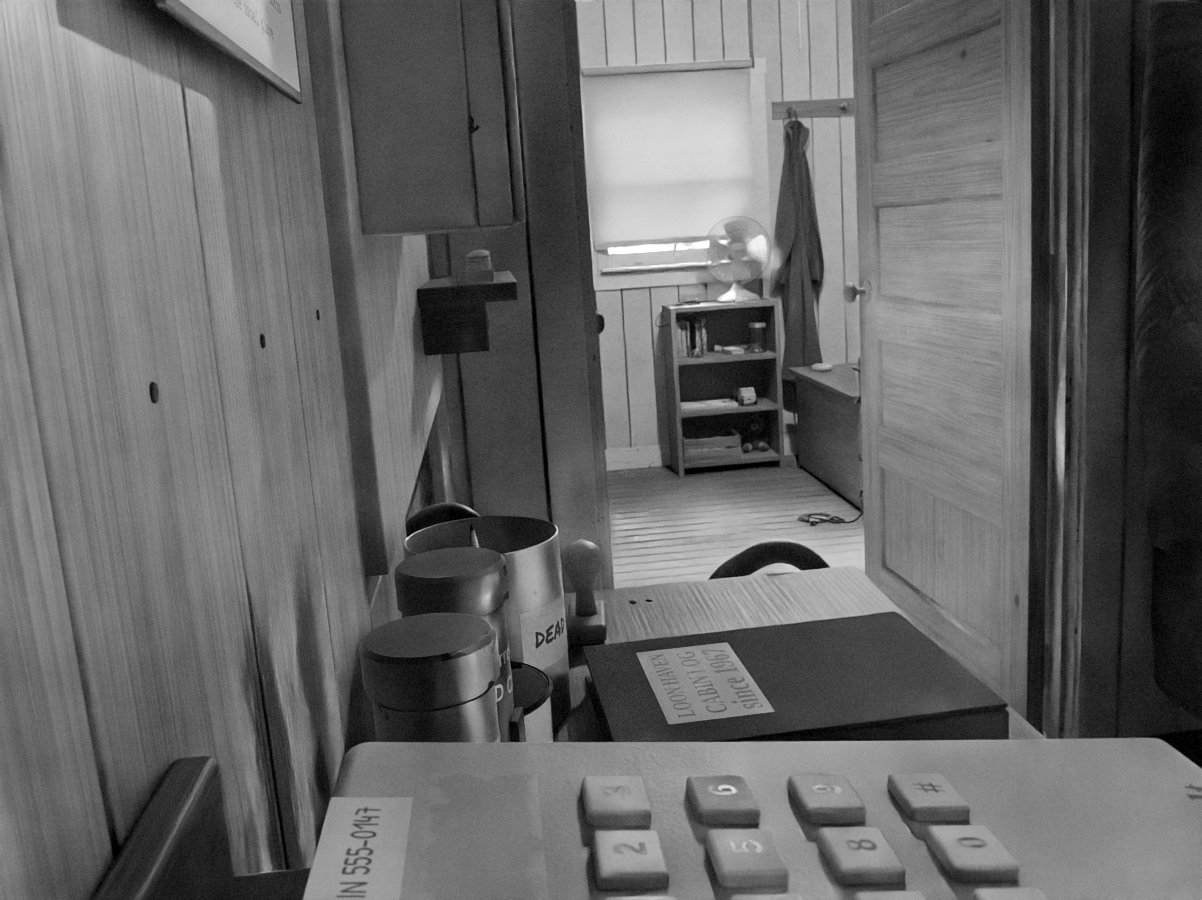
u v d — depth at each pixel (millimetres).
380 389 752
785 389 5497
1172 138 1856
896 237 2734
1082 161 1973
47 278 233
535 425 1967
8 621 202
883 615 825
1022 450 2206
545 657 713
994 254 2264
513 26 1844
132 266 290
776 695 700
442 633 389
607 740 701
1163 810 232
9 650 201
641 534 4314
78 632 235
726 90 5173
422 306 1201
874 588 958
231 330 395
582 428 1961
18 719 202
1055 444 2161
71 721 226
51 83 243
